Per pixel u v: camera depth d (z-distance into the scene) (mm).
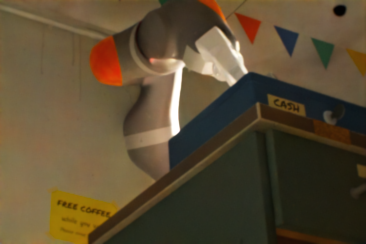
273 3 3904
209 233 1246
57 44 3809
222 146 1250
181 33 1657
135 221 1445
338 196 1213
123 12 3896
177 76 2089
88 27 3936
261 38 4136
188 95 4121
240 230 1182
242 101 1272
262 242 1134
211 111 1342
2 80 3554
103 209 3541
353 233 1195
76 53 3847
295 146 1210
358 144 1282
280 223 1132
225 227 1215
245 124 1211
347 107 1364
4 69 3585
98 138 3698
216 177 1265
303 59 4313
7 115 3489
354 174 1254
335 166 1239
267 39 4146
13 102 3535
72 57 3824
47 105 3625
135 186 3691
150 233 1392
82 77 3803
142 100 2072
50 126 3585
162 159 2037
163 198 1386
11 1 3750
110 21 3948
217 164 1271
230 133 1238
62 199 3451
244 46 4185
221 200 1240
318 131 1242
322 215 1176
